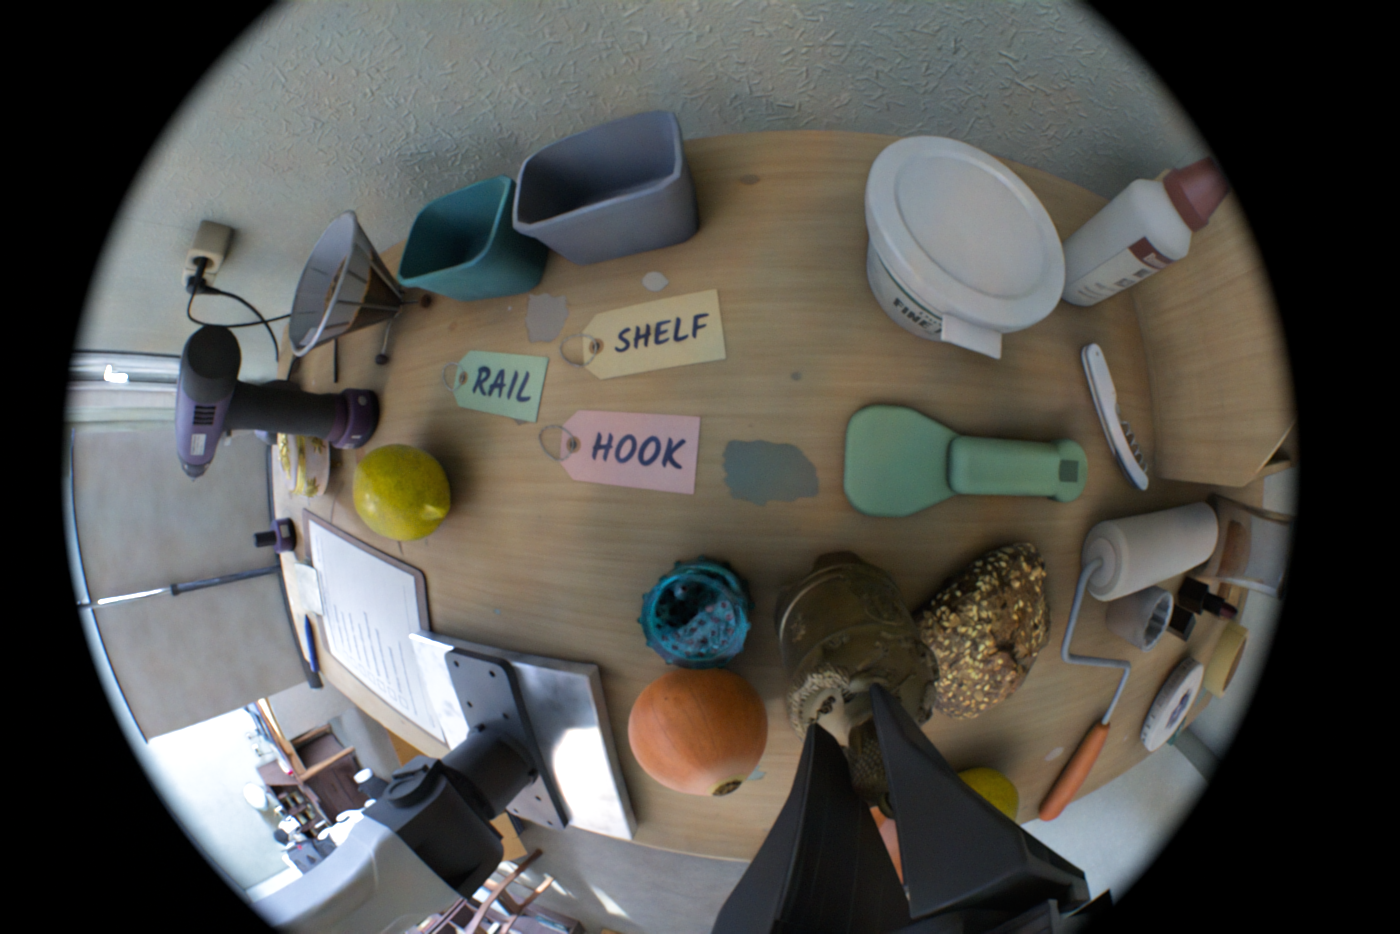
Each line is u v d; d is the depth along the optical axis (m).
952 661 0.155
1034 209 0.100
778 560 0.213
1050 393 0.164
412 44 0.094
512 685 0.232
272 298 0.363
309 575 0.350
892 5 0.080
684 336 0.222
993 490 0.164
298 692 0.923
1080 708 0.147
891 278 0.150
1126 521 0.123
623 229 0.193
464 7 0.080
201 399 0.101
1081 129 0.092
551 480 0.247
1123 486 0.145
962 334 0.125
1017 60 0.072
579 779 0.232
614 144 0.181
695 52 0.160
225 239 0.154
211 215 0.111
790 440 0.209
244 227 0.174
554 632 0.252
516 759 0.220
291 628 0.781
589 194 0.229
